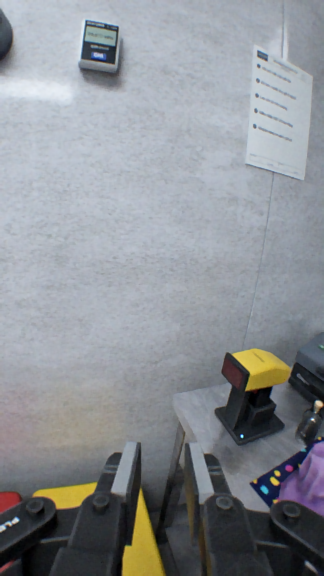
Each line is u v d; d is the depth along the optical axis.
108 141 0.399
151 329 0.536
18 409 0.489
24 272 0.418
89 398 0.539
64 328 0.472
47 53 0.321
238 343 0.637
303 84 0.477
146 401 0.595
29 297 0.433
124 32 0.344
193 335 0.578
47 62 0.326
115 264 0.469
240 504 0.053
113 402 0.564
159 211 0.466
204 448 0.389
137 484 0.079
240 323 0.617
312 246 0.629
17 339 0.447
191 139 0.443
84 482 0.627
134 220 0.456
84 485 0.524
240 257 0.557
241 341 0.638
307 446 0.381
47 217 0.405
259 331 0.651
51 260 0.428
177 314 0.546
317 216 0.605
